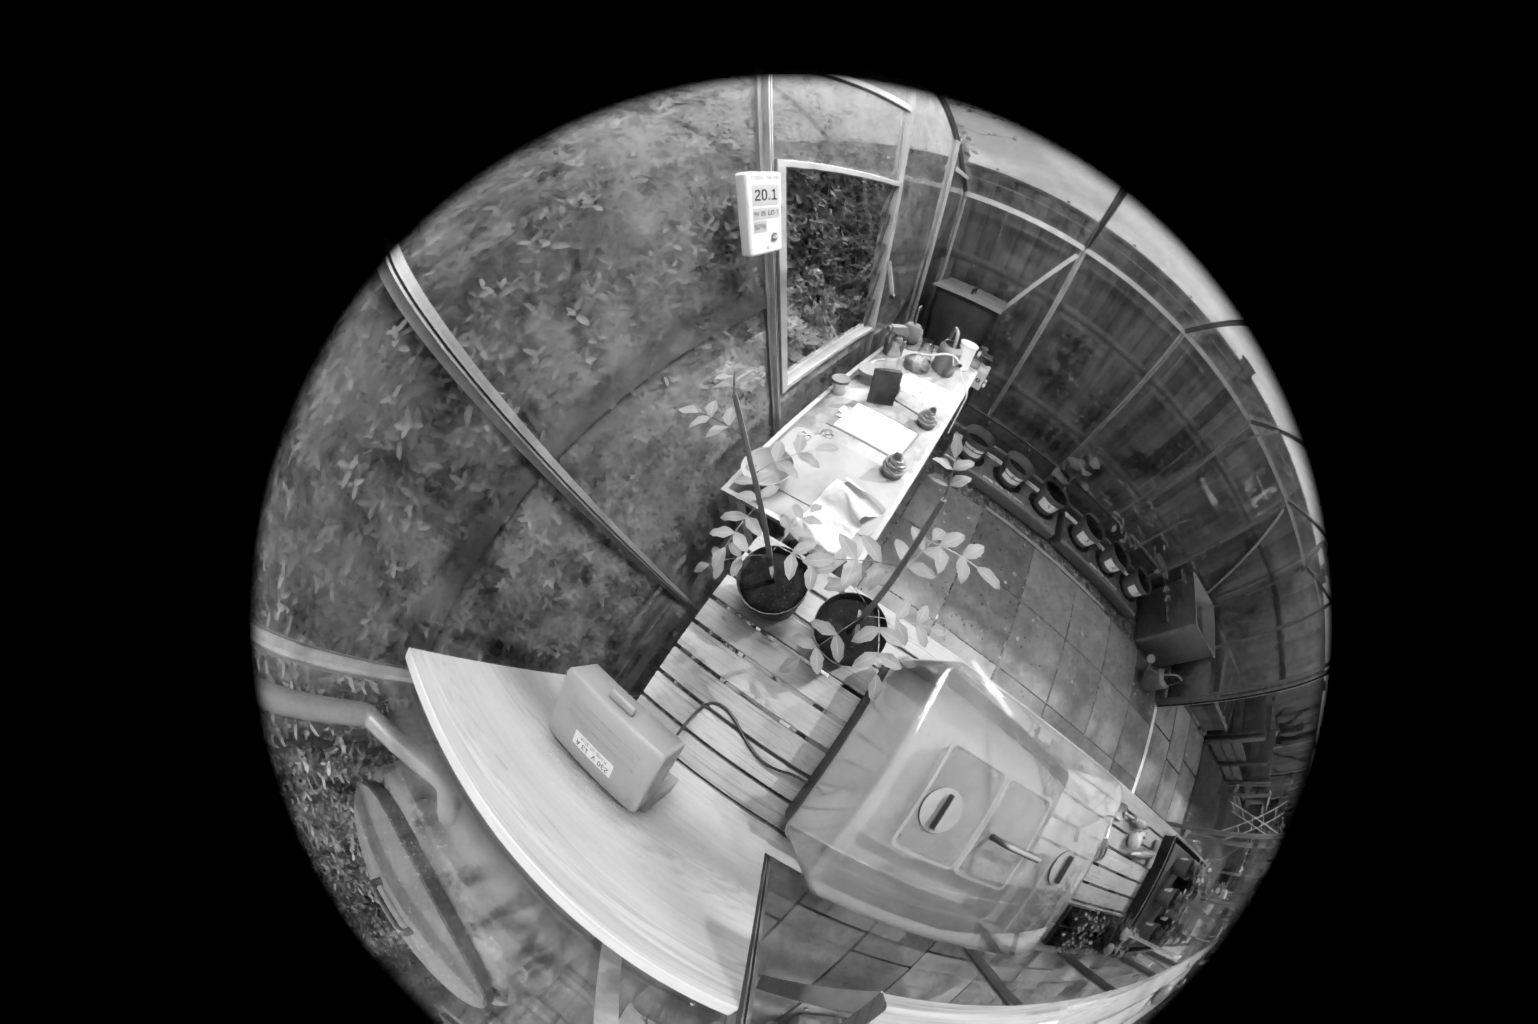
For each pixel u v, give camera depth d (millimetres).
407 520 245
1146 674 1257
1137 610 1459
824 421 764
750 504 686
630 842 264
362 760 200
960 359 839
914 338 858
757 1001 859
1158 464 937
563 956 217
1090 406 1086
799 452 251
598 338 371
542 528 565
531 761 258
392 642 290
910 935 994
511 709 303
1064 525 1492
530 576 594
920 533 190
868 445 740
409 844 121
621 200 163
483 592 481
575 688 303
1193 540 986
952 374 848
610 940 133
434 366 152
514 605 563
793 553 370
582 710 301
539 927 203
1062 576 1512
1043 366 1119
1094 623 1430
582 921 136
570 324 308
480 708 250
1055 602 1465
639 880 218
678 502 976
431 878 118
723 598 626
